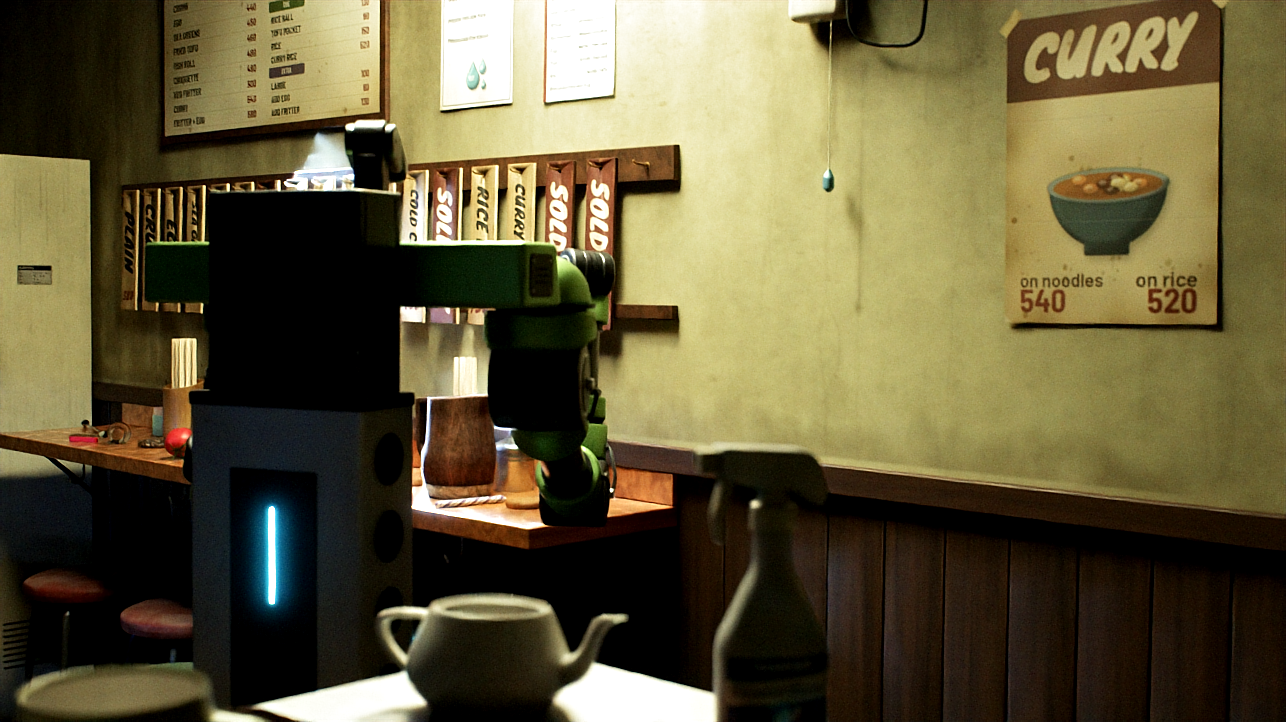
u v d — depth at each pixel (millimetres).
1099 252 2030
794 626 1092
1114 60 2009
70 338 3927
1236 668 1920
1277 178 1868
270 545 1805
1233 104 1904
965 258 2176
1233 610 1921
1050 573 2096
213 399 1830
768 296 2428
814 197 2359
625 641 2601
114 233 3912
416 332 3057
